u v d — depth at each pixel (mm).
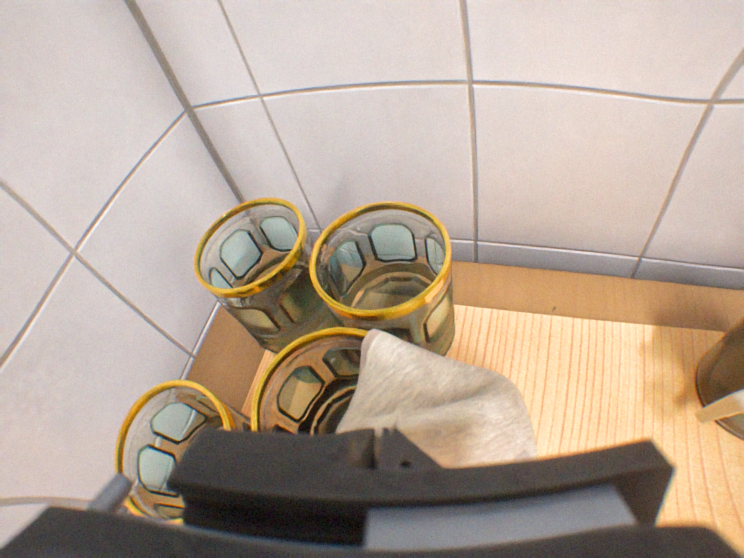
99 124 210
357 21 199
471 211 304
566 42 173
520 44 184
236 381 305
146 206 263
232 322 342
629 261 292
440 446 130
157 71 247
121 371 249
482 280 313
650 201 236
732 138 177
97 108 206
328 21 203
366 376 184
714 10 138
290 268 241
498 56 194
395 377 175
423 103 236
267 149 307
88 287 220
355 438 94
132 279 257
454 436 133
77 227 207
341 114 261
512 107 219
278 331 276
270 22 210
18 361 173
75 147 197
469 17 180
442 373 203
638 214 250
